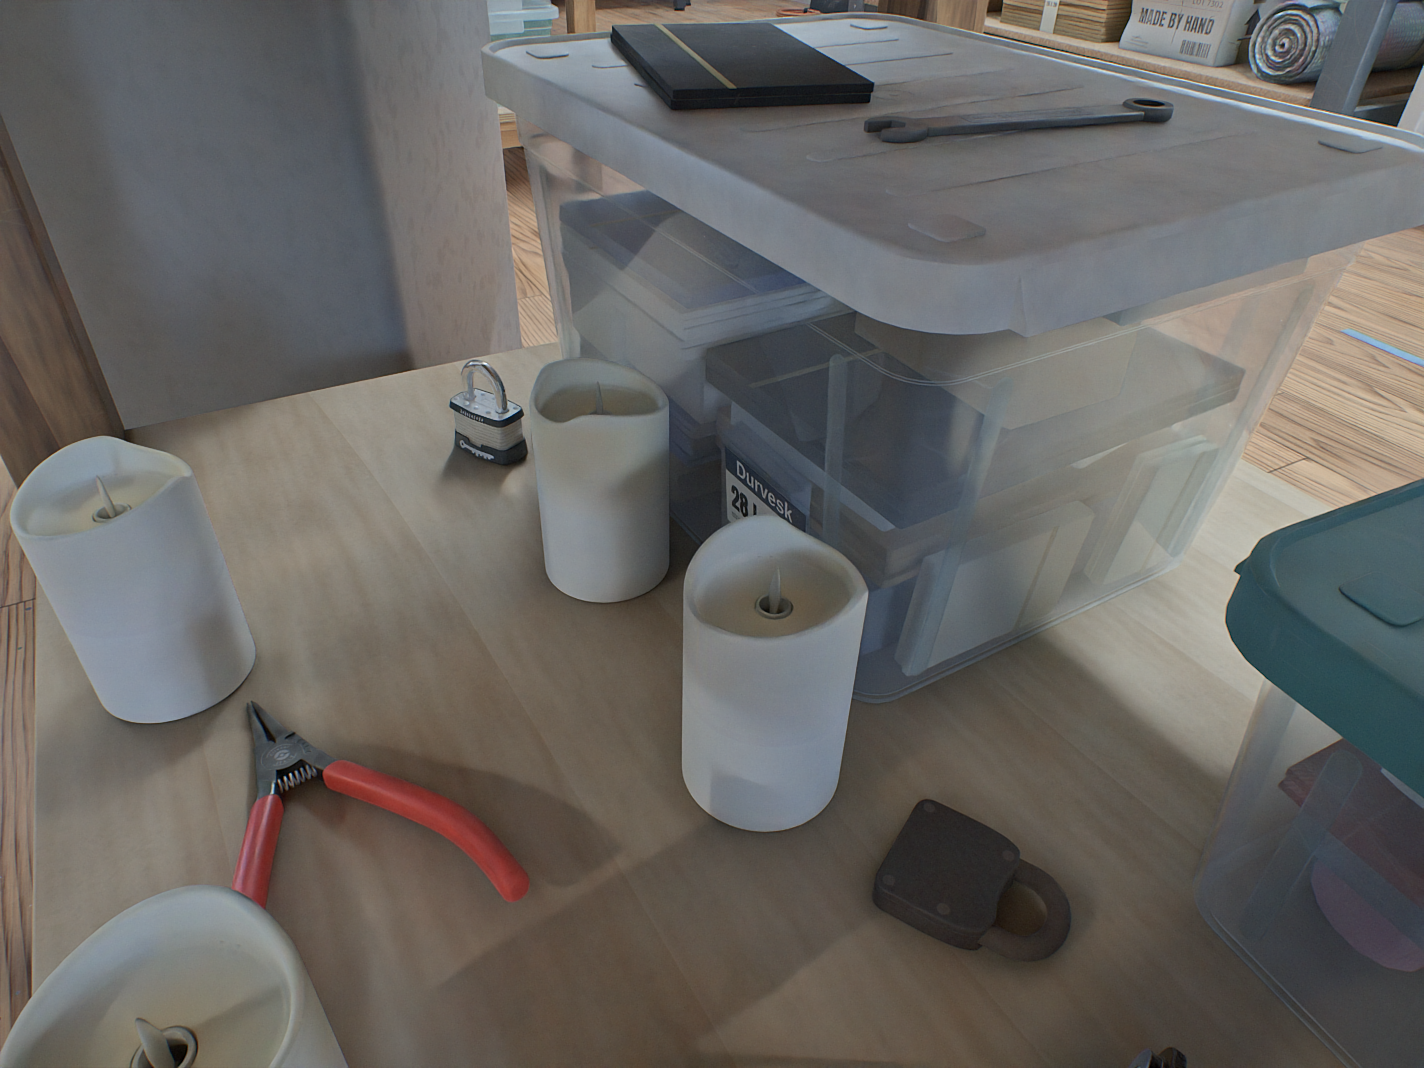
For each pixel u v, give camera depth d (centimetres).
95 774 45.4
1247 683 51.8
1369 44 179.8
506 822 43.7
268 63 73.9
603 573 54.6
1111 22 235.8
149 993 26.5
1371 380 136.1
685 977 38.0
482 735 47.8
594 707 49.5
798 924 39.9
